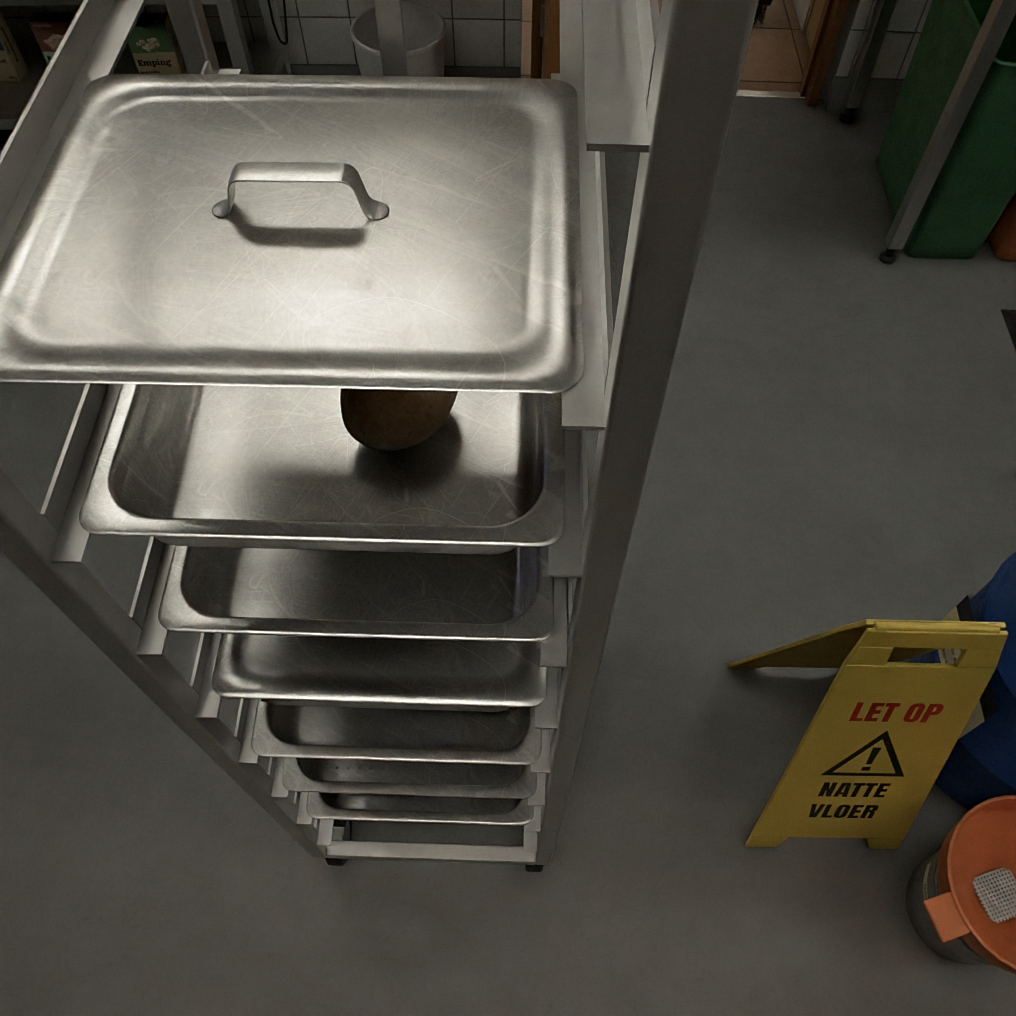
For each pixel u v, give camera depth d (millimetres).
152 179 525
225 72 847
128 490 617
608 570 550
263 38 2597
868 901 1535
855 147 2629
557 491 593
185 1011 1440
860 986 1464
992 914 1379
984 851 1408
